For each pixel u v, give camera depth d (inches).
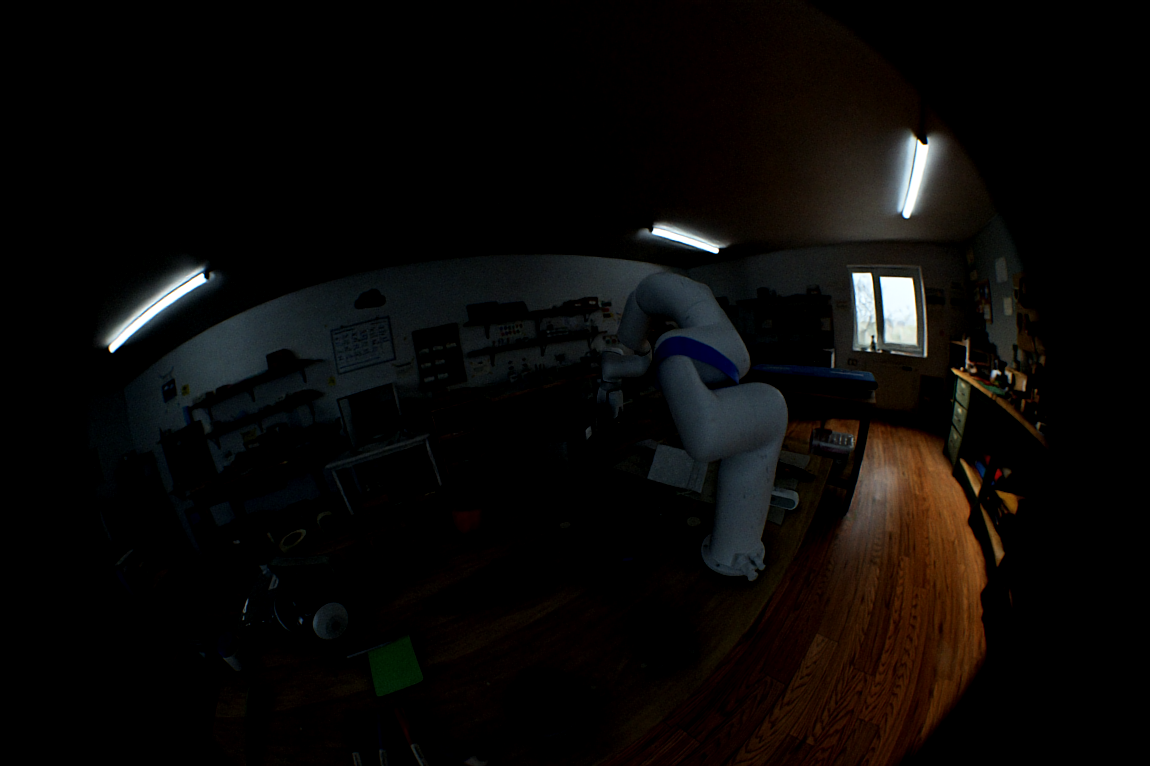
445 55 12.07
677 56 14.11
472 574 18.77
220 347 48.28
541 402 101.51
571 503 27.28
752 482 12.85
